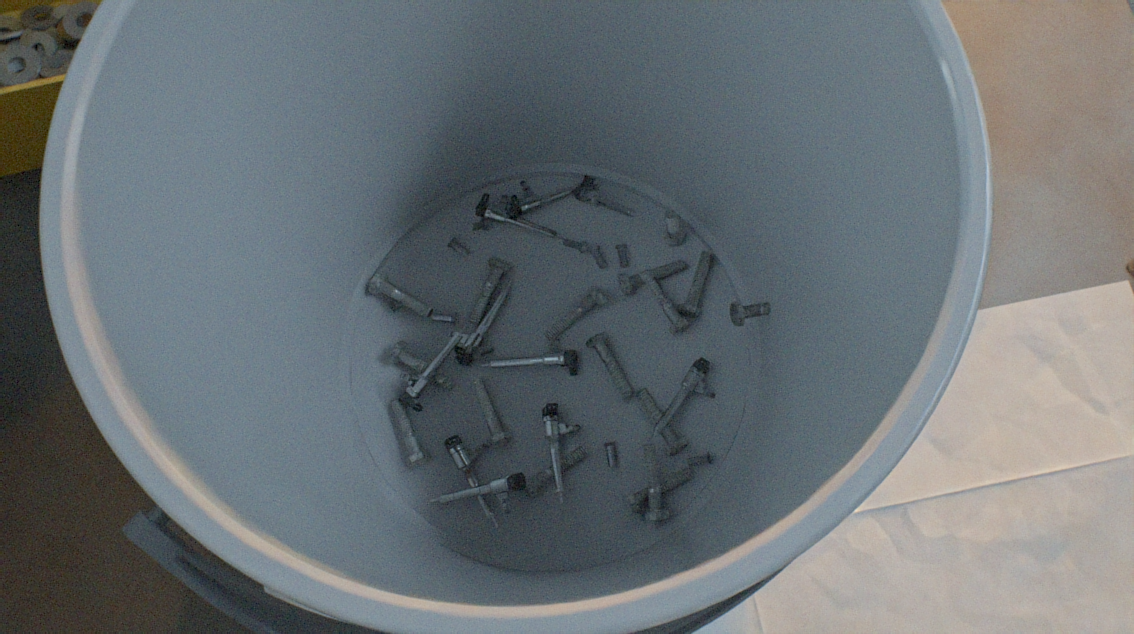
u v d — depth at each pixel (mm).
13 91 501
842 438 314
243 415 376
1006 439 522
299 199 454
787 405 446
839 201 401
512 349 533
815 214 427
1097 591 500
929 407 278
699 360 516
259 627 286
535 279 544
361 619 263
